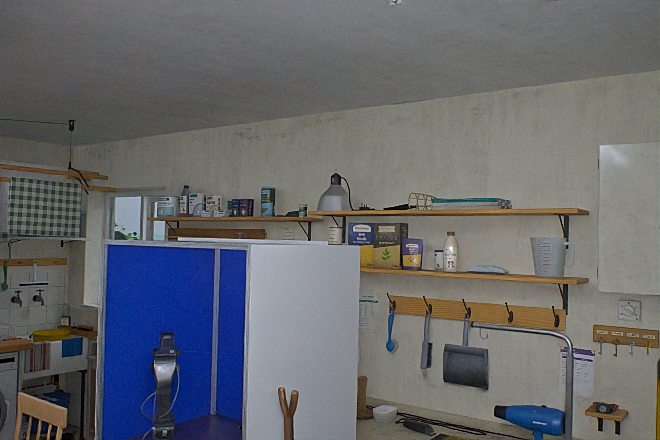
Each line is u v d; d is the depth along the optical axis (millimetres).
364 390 3072
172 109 3538
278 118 3737
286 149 3702
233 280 3016
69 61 2588
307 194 3591
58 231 3635
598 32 2079
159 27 2145
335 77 2761
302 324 2247
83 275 4964
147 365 2731
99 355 2520
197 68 2663
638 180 2380
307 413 2272
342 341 2466
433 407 3050
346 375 2490
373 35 2181
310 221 3548
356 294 2552
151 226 4789
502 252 2872
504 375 2841
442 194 3071
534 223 2787
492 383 2874
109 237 5100
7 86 3050
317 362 2324
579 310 2652
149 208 4792
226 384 3016
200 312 2995
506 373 2835
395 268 3022
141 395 2703
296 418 2217
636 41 2156
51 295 4961
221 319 3055
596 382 2596
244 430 2015
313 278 2303
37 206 3525
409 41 2236
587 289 2636
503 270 2723
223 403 3024
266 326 2081
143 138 4557
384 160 3283
